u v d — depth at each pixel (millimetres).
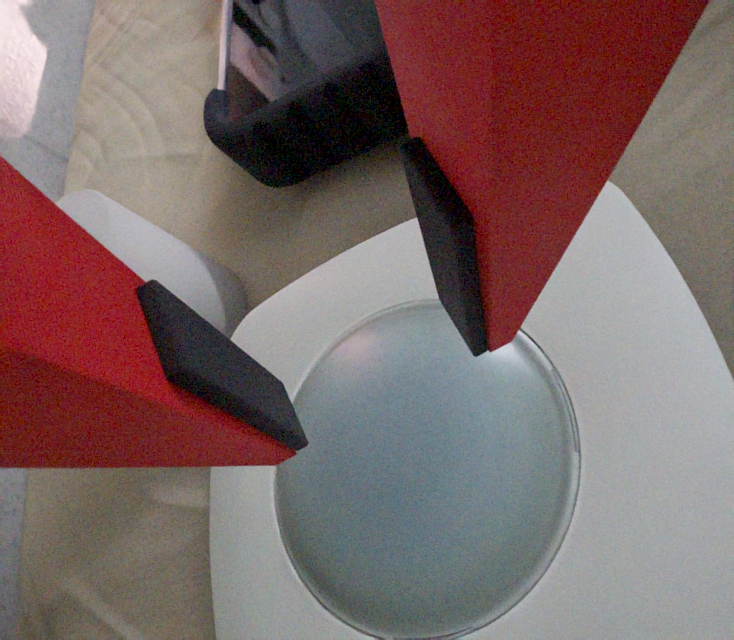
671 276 114
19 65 478
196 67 301
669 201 152
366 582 116
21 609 233
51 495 247
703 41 162
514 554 106
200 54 304
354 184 214
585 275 120
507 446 110
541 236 51
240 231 240
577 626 99
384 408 121
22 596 235
